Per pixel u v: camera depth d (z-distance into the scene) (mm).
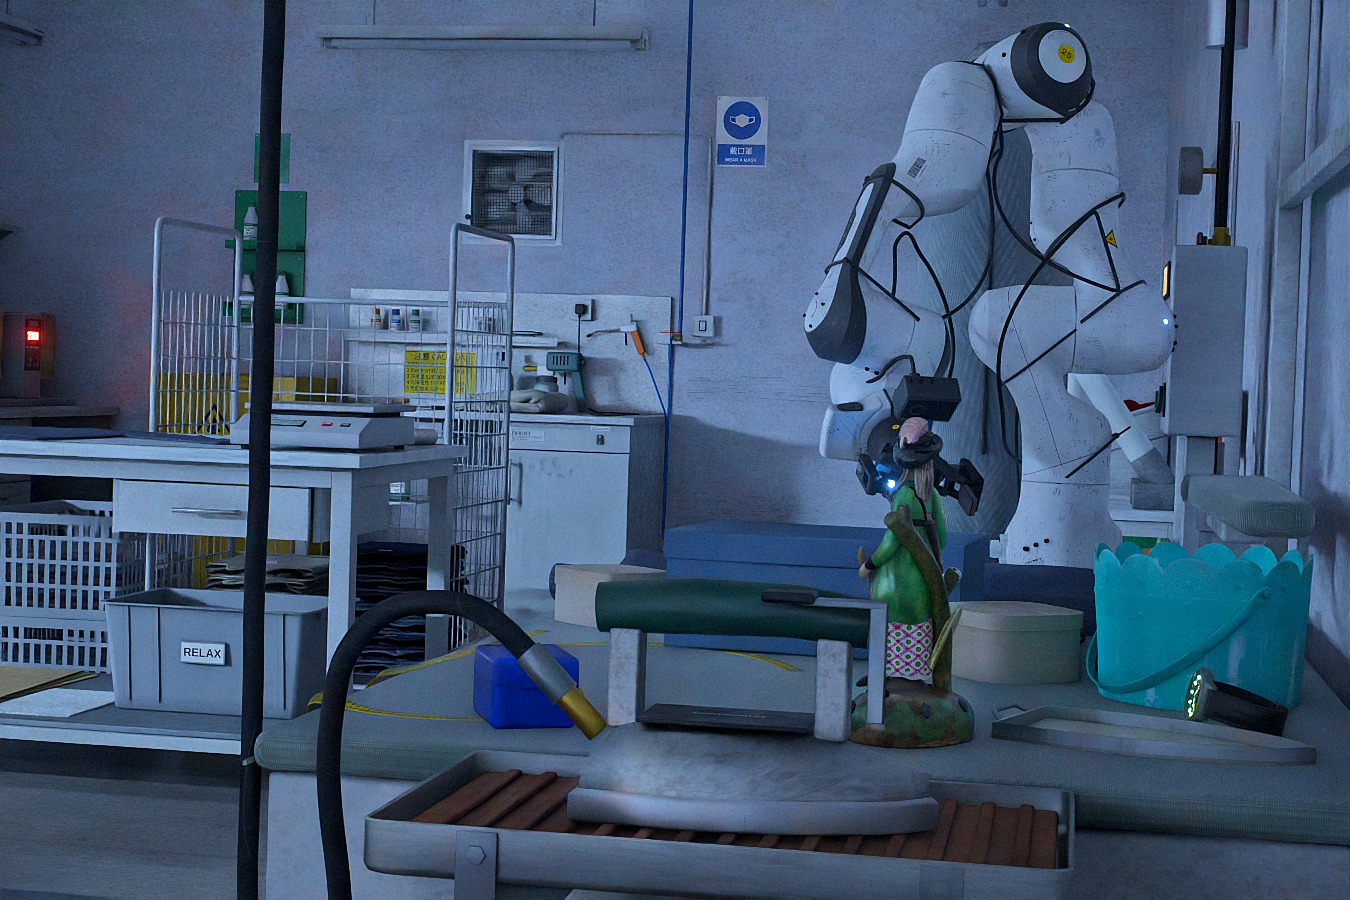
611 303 8372
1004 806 1393
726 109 8287
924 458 1550
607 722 1309
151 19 8713
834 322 2559
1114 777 1446
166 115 8712
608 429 7773
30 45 8812
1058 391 2679
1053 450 2682
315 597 5631
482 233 6172
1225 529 2406
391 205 8547
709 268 8318
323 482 4994
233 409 6686
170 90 8706
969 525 3120
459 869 1212
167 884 4337
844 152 8211
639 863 1195
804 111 8235
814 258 8242
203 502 5050
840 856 1174
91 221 8783
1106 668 1811
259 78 8635
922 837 1282
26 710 5276
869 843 1260
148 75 8721
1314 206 2767
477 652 1593
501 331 6434
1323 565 2510
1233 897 1400
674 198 8336
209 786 5344
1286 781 1453
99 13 8754
